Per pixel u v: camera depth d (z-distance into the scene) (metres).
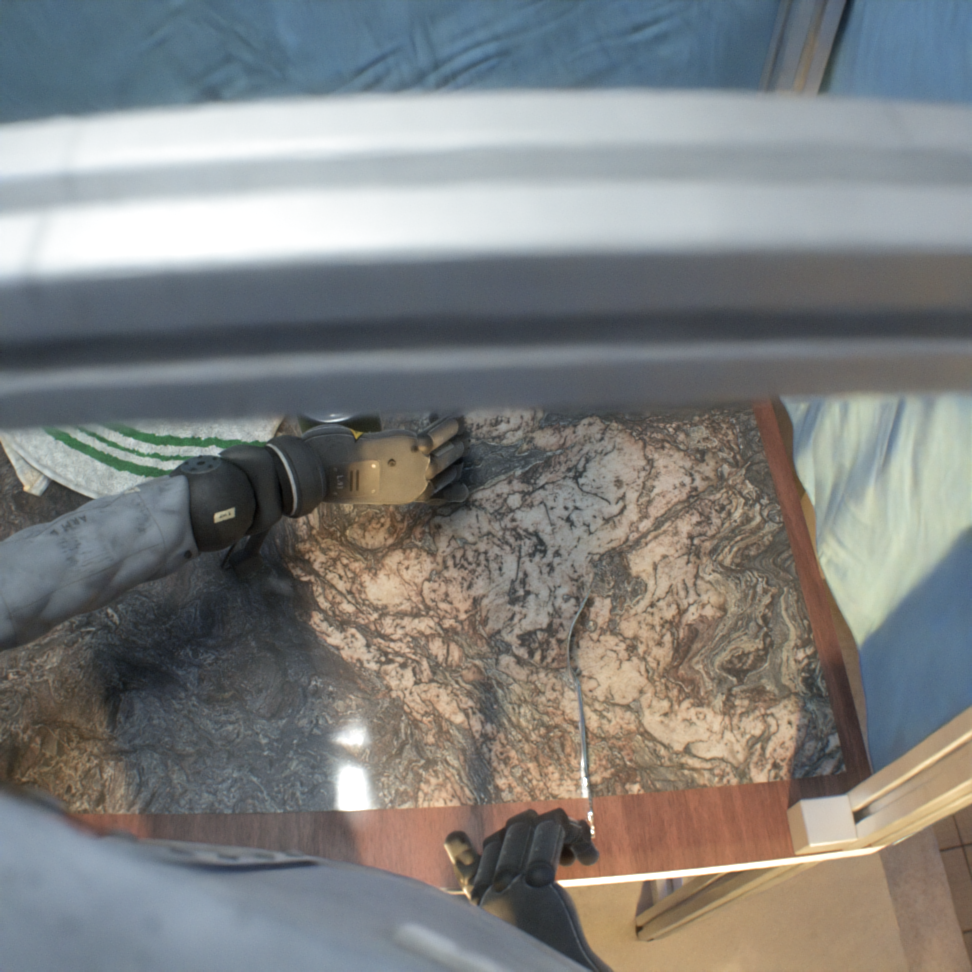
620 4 0.704
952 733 0.498
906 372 0.155
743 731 0.707
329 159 0.140
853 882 1.462
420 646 0.747
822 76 0.712
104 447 0.812
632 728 0.709
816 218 0.130
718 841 0.659
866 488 0.696
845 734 0.705
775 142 0.142
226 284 0.128
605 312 0.151
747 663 0.740
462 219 0.128
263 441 0.844
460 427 0.751
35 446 0.836
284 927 0.121
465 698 0.722
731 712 0.716
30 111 0.738
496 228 0.127
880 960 1.387
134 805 0.667
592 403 0.158
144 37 0.693
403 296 0.133
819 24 0.674
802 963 1.389
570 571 0.787
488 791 0.680
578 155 0.142
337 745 0.699
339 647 0.745
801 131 0.143
